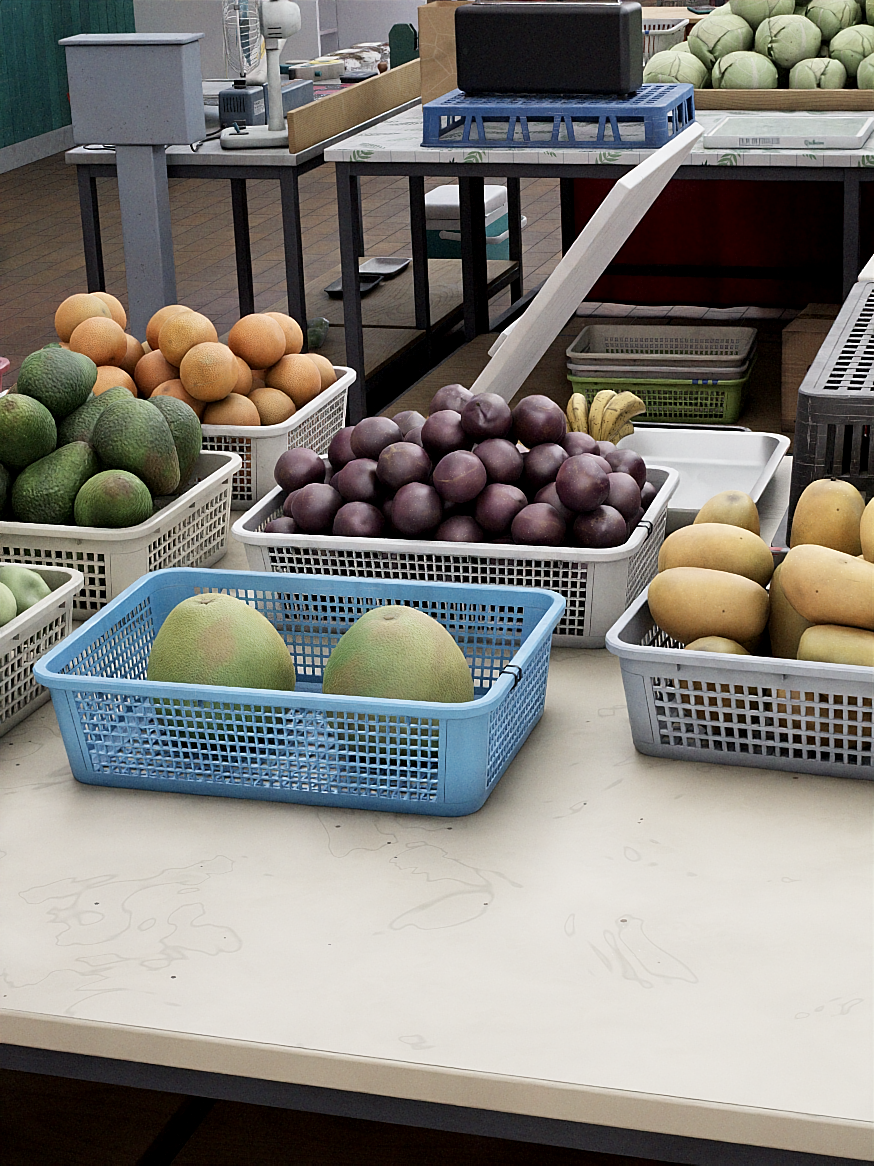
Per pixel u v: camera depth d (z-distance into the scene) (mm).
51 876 2006
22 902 1962
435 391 6159
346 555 2483
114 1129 2897
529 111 5501
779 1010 1743
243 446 2944
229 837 2062
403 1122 1738
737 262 7595
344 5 11617
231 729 2202
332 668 2166
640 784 2131
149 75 5619
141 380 2991
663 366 5721
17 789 2180
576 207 7681
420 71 6082
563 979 1801
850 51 5949
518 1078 1672
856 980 1779
